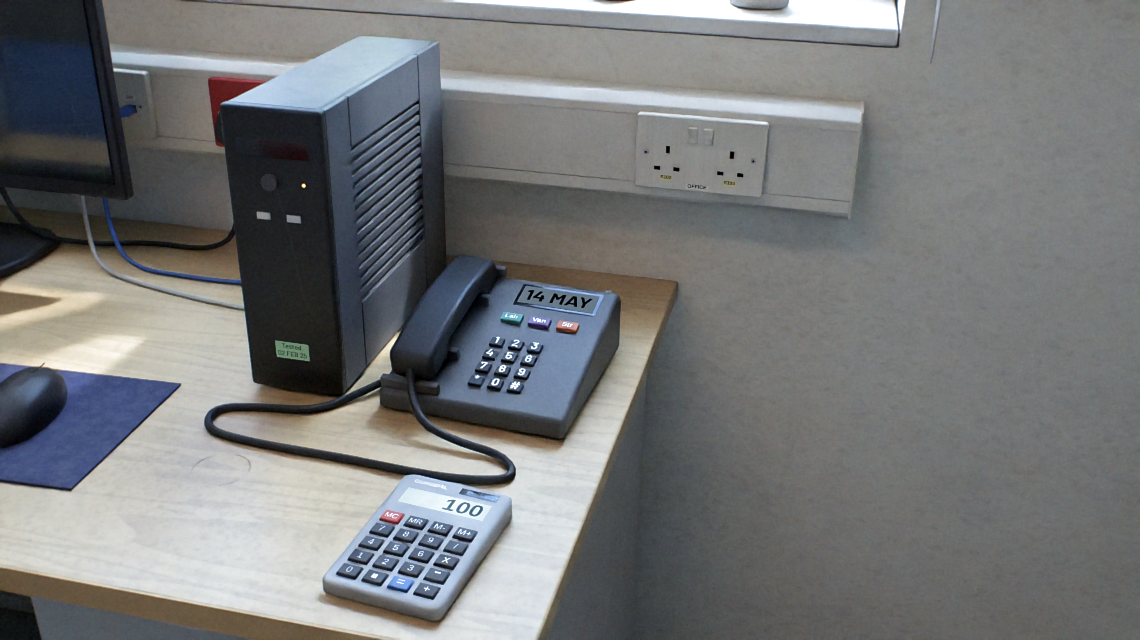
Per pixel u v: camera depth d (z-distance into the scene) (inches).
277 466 38.98
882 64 47.87
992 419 53.61
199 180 58.48
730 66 49.43
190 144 55.14
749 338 54.83
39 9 47.66
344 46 47.43
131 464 38.92
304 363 42.76
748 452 57.59
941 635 59.55
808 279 52.80
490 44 51.61
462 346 43.77
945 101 47.90
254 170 39.64
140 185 59.48
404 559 33.57
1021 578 56.93
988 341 52.00
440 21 51.71
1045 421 53.01
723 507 59.38
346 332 42.71
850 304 52.84
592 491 37.96
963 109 47.86
